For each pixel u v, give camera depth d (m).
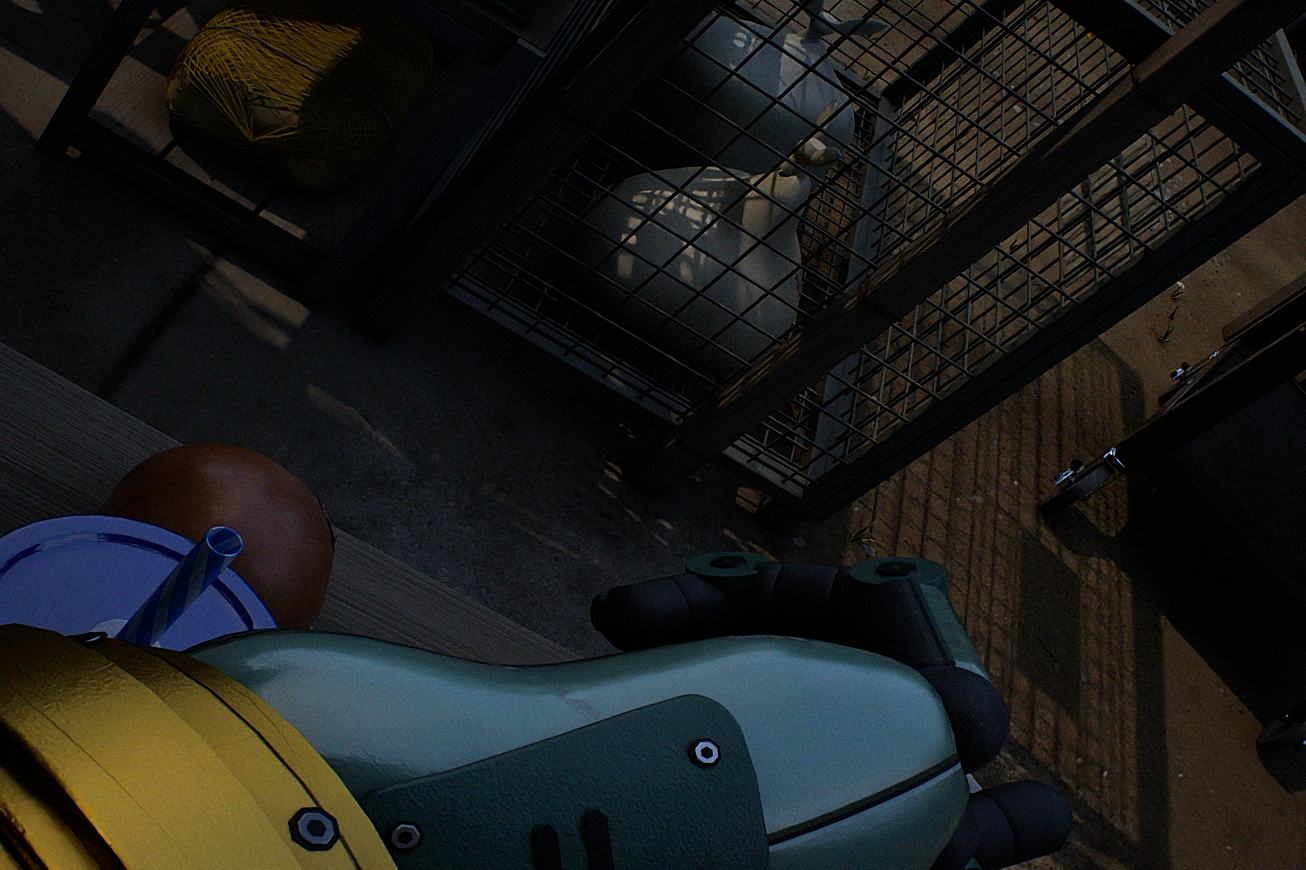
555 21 1.427
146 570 0.311
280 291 1.625
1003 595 2.038
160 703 0.113
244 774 0.114
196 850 0.104
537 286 1.885
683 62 1.959
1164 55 1.270
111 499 0.432
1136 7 1.280
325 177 1.590
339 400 1.575
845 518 1.943
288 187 1.631
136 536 0.314
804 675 0.159
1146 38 1.295
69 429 0.491
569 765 0.141
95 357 1.425
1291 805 2.130
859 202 2.342
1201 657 2.239
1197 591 2.358
